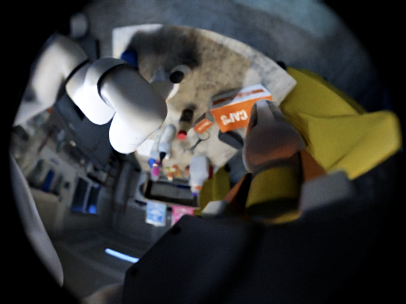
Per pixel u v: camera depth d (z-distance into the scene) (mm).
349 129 174
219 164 893
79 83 64
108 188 2169
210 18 359
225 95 361
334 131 294
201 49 219
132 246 1512
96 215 1435
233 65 267
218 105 341
